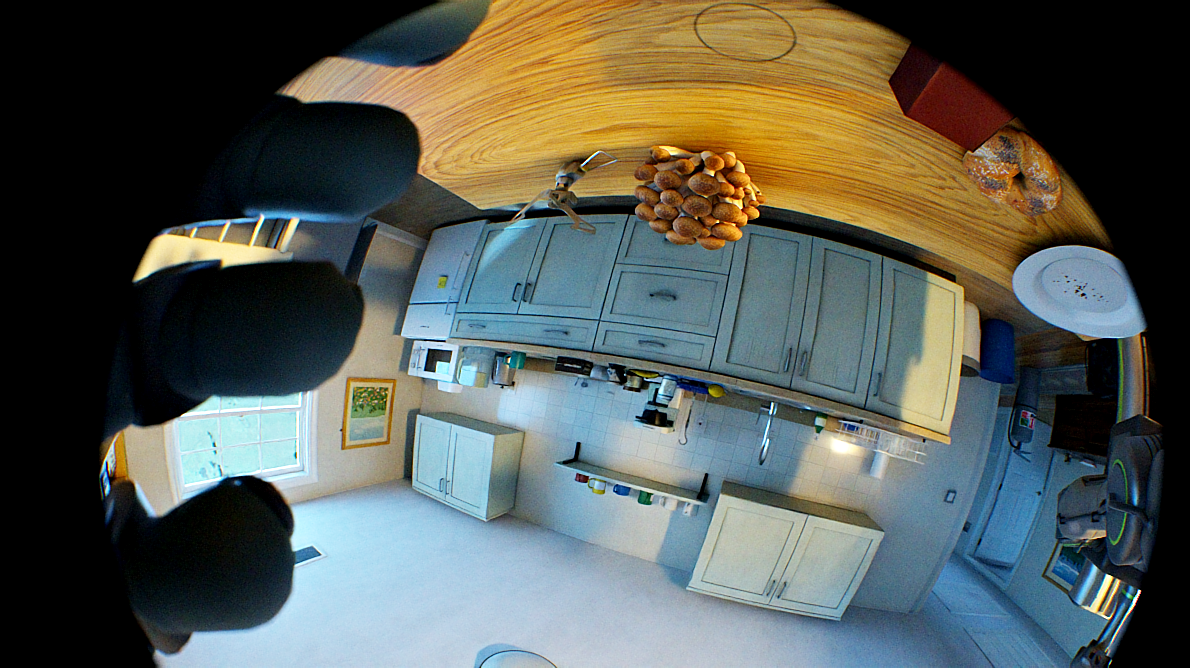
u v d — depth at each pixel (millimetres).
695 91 133
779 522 1622
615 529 2235
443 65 86
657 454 2089
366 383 2005
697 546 2095
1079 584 238
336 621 911
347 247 1044
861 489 1761
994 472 2659
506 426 2368
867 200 208
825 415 1680
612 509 2222
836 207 242
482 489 2099
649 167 198
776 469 1901
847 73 68
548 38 78
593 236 1414
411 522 1928
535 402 2277
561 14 53
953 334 1011
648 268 1365
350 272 1227
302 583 1003
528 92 141
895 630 1512
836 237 1167
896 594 1736
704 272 1302
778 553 1640
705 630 1513
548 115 176
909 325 1080
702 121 169
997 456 2647
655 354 1411
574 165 252
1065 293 126
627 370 1801
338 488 1958
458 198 1347
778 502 1706
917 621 1593
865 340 1151
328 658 720
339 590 1089
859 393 1191
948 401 1062
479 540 1969
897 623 1590
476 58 88
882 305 1100
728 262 1266
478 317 1638
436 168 253
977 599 1815
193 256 141
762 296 1256
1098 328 107
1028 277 150
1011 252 148
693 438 2016
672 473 2082
